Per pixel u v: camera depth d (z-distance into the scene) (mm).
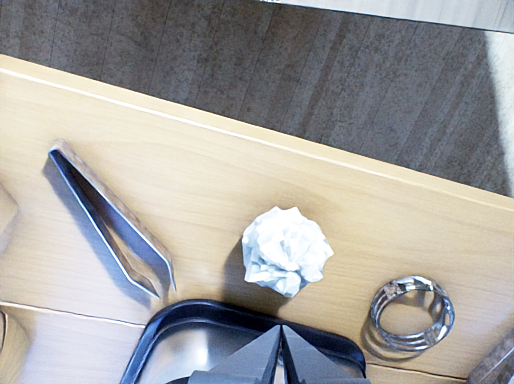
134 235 325
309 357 182
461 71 1088
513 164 1218
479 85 1108
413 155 1175
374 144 1150
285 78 1053
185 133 295
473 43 1060
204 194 316
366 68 1061
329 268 356
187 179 310
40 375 375
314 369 172
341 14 1002
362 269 359
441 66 1077
